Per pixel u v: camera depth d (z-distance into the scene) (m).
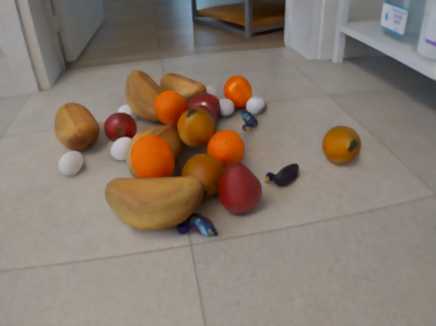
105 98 0.983
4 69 0.998
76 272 0.464
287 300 0.417
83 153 0.733
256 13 1.639
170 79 0.865
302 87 0.989
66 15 1.213
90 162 0.701
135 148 0.543
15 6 0.907
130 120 0.727
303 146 0.720
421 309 0.386
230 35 1.533
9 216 0.565
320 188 0.601
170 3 2.428
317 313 0.398
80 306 0.417
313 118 0.824
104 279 0.454
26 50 0.982
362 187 0.596
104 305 0.419
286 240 0.503
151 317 0.404
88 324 0.395
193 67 1.175
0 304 0.414
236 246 0.498
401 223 0.515
